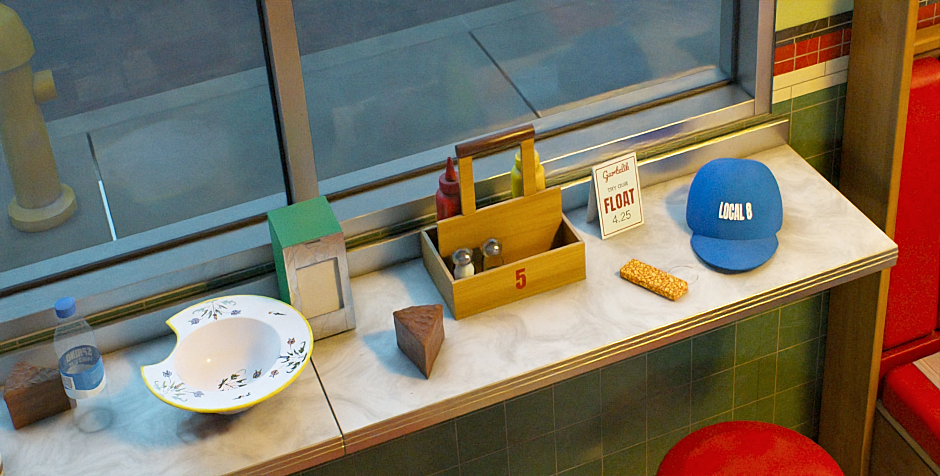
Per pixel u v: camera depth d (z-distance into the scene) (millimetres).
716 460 2376
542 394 2751
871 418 2891
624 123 2584
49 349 2263
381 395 2171
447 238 2323
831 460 2378
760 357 2942
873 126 2602
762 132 2629
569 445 2846
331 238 2201
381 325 2313
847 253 2372
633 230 2476
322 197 2288
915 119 2627
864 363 2839
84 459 2106
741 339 2894
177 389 2094
